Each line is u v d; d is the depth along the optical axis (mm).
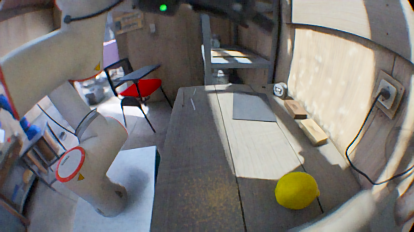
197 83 2008
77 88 1847
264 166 287
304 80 445
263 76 847
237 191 245
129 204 325
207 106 509
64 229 432
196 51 1712
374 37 83
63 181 160
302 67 442
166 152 340
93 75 159
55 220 448
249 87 634
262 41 762
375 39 82
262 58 762
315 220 136
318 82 364
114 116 1898
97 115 315
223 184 260
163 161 317
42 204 489
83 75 142
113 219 272
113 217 277
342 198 161
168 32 1523
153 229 181
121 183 385
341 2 132
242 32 1115
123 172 423
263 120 418
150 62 1759
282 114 444
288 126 390
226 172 285
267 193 232
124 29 1368
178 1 113
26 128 471
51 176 848
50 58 68
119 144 353
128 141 1441
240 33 1179
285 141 341
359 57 163
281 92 514
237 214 205
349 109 235
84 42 112
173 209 219
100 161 270
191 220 201
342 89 255
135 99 1332
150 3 105
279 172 267
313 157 280
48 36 59
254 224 184
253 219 192
